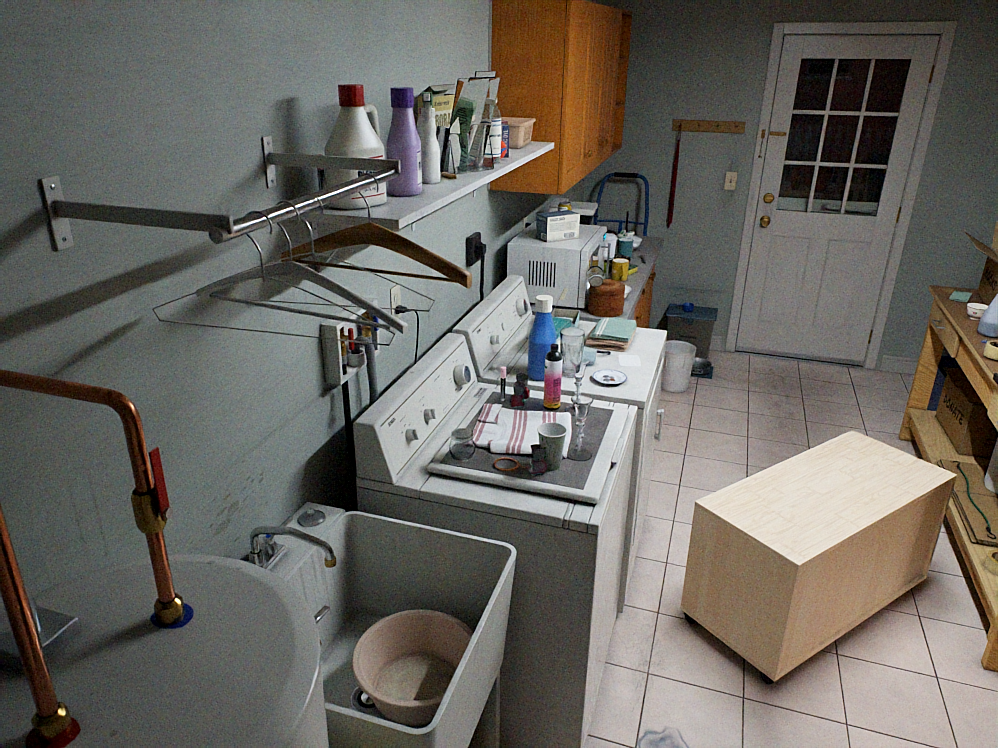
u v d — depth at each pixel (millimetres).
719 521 2512
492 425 2216
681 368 4531
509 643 2045
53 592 1118
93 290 1236
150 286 1357
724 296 5101
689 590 2710
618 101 4268
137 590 1120
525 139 2788
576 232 3316
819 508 2552
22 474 1154
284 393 1834
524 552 1912
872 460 2847
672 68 4677
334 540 1897
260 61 1574
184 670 976
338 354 1969
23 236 1102
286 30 1647
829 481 2709
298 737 936
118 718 908
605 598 2213
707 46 4570
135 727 897
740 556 2468
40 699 857
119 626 1049
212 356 1551
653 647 2673
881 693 2497
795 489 2659
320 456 2051
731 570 2515
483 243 3173
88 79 1173
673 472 3756
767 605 2417
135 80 1262
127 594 1111
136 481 965
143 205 1315
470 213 2964
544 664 2033
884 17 4235
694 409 4401
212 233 1050
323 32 1788
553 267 3220
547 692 2068
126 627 1047
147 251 1339
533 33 2830
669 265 5142
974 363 3091
